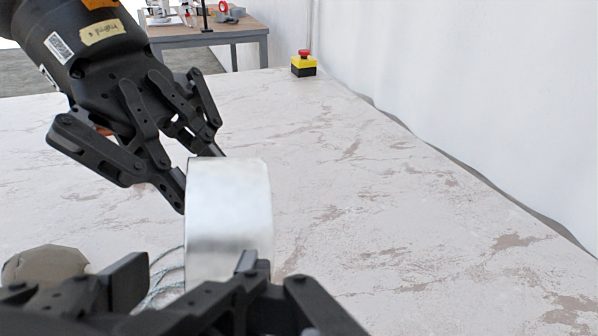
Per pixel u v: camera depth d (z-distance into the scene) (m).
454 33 0.715
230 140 0.843
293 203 0.651
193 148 0.296
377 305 0.475
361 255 0.548
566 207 0.601
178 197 0.254
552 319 0.463
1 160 0.757
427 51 0.793
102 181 0.700
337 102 1.041
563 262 0.543
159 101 0.273
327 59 1.235
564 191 0.596
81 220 0.606
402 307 0.473
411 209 0.641
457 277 0.516
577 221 0.585
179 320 0.083
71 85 0.236
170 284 0.489
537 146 0.612
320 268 0.526
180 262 0.526
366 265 0.532
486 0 0.648
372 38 1.000
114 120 0.246
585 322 0.460
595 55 0.510
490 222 0.616
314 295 0.115
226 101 1.036
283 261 0.536
